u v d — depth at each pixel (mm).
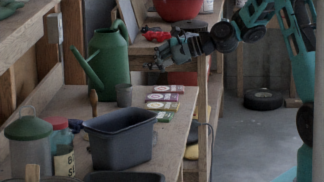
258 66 5916
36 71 3268
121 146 2353
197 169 3832
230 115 5449
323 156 1903
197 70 3697
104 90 2991
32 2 2226
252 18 2274
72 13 3650
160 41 3735
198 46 2338
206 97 3744
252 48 5883
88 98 3051
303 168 2101
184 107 2922
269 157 4735
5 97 2658
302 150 2113
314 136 1907
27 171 1665
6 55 2515
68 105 2979
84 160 2473
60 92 3131
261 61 5918
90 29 3797
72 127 2681
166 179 2322
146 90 3126
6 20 2018
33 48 3222
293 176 2202
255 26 2305
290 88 5737
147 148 2434
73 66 3720
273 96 5535
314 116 1897
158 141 2609
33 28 2811
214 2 4586
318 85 1864
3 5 2063
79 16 3650
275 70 5908
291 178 2190
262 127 5214
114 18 3654
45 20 3212
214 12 4335
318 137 1896
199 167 3828
